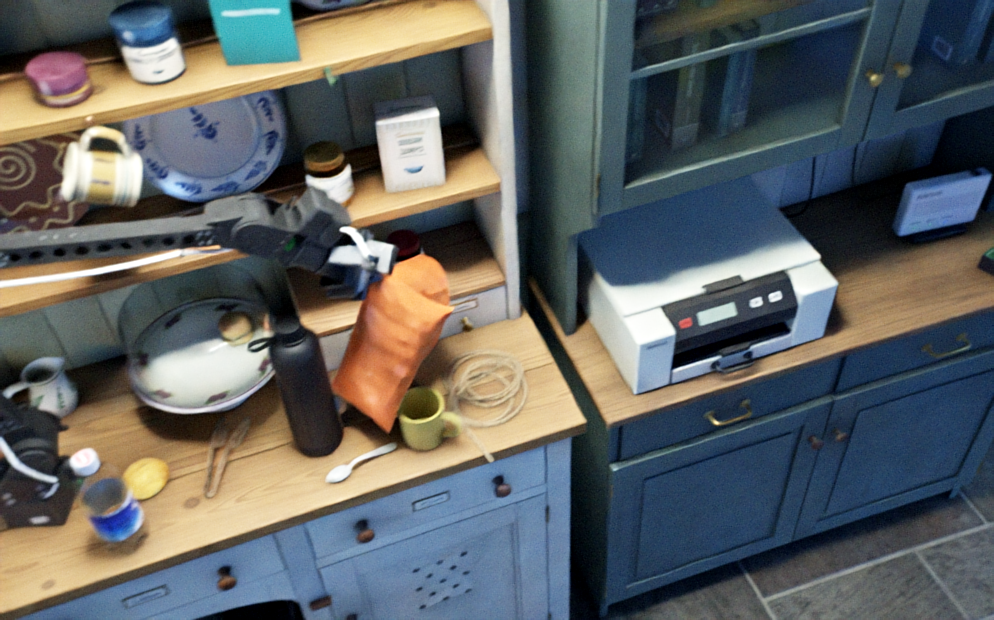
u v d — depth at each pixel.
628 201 1.715
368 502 1.802
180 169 1.707
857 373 2.139
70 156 1.458
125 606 1.761
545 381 1.887
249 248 1.453
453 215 2.017
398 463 1.775
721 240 2.027
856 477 2.436
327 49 1.511
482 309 1.952
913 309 2.106
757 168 1.768
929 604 2.535
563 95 1.700
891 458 2.427
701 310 1.915
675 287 1.944
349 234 1.559
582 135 1.664
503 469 1.875
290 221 1.462
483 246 1.983
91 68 1.496
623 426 1.985
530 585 2.209
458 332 1.973
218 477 1.755
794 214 2.309
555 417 1.829
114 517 1.602
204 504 1.738
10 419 1.579
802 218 2.311
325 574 1.909
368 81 1.747
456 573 2.088
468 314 1.948
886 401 2.243
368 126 1.808
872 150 2.313
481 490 1.898
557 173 1.848
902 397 2.250
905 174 2.395
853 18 1.617
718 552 2.478
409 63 1.750
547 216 1.985
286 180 1.774
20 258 1.401
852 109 1.749
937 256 2.207
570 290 2.004
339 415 1.855
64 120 1.417
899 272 2.180
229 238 1.452
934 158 2.400
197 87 1.456
